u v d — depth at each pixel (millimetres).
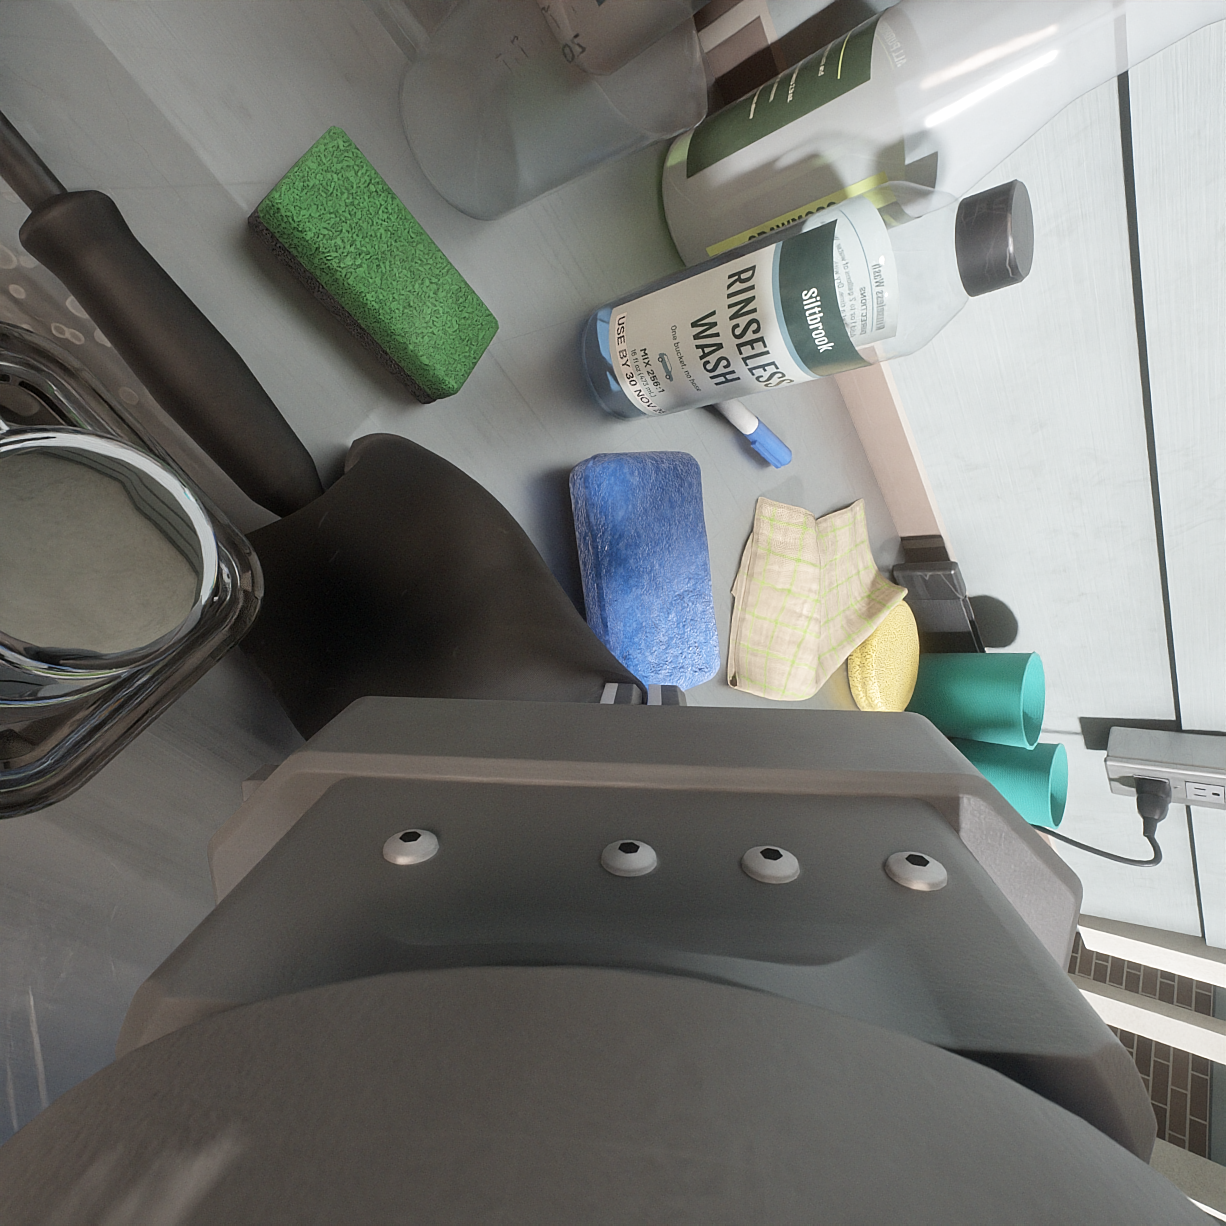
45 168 178
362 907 67
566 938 62
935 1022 54
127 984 220
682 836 80
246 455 207
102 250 180
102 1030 215
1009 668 619
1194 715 685
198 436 204
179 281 225
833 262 261
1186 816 835
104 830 214
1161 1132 3721
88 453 79
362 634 241
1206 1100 3710
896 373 538
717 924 65
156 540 84
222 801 238
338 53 262
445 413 299
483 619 213
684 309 307
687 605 365
